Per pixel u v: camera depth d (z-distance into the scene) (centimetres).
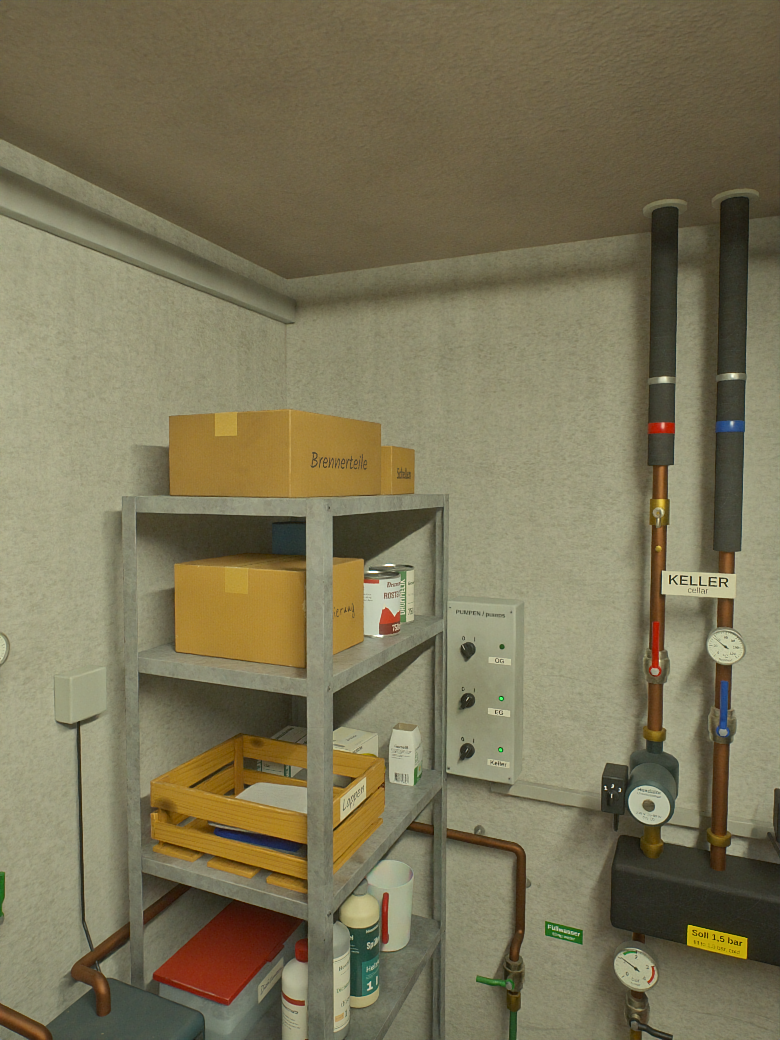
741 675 142.6
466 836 162.3
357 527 176.3
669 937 131.2
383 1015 134.2
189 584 123.6
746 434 140.4
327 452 119.7
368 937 135.5
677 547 146.5
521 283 157.3
